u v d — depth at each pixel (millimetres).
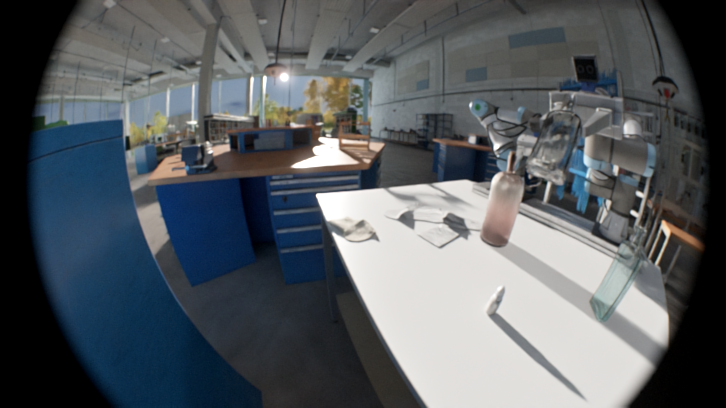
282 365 653
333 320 978
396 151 9094
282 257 1192
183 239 936
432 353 194
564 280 262
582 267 275
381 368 555
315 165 1087
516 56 4936
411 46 10778
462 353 185
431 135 10500
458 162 3673
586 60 124
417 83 11000
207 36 4741
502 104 6108
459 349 192
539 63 4177
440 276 354
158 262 1047
